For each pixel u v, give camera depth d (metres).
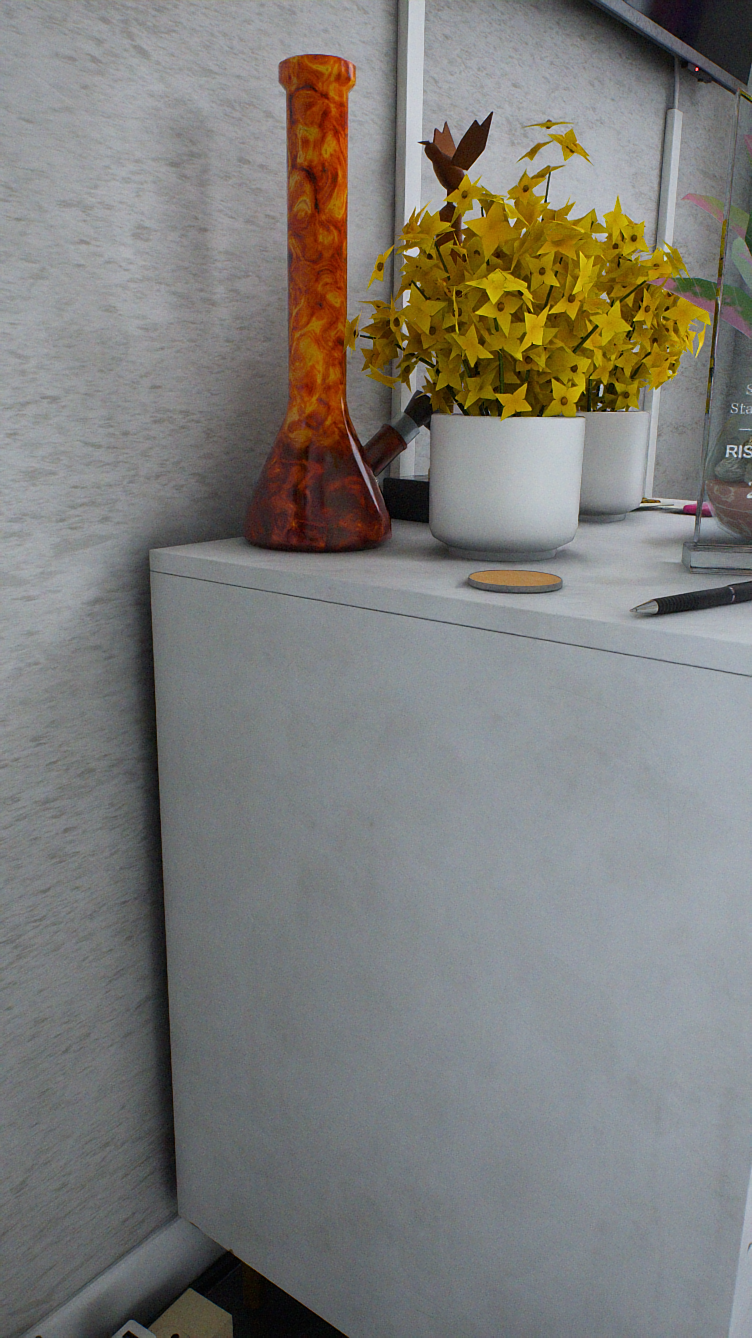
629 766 0.557
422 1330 0.751
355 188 0.916
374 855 0.687
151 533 0.801
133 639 0.805
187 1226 0.965
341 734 0.684
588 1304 0.648
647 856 0.561
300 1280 0.830
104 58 0.699
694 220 1.487
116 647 0.793
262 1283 0.941
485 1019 0.655
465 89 1.016
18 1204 0.810
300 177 0.730
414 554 0.764
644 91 1.304
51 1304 0.856
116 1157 0.886
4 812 0.739
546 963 0.617
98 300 0.728
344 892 0.712
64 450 0.727
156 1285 0.944
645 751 0.549
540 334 0.638
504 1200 0.675
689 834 0.543
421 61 0.937
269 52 0.812
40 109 0.669
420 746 0.644
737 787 0.521
